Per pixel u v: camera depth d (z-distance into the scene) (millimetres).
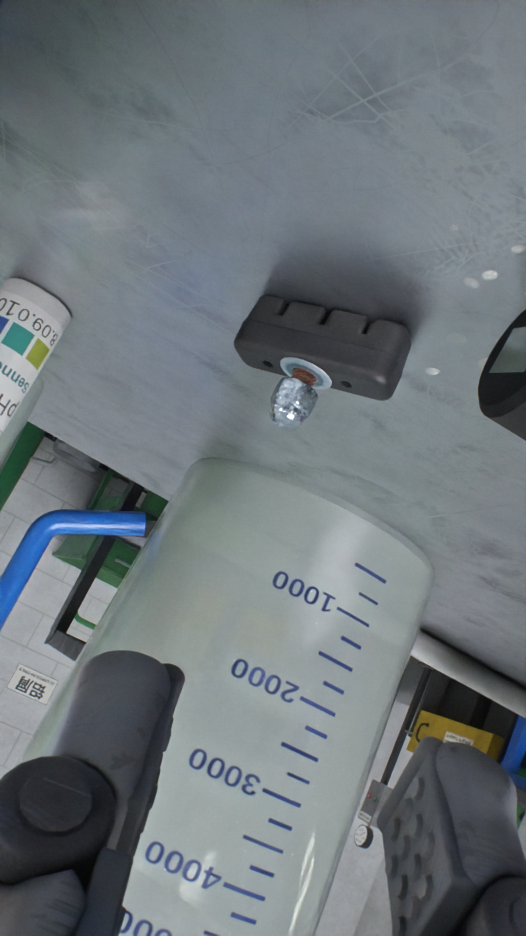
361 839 3891
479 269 187
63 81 192
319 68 153
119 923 77
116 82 184
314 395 229
